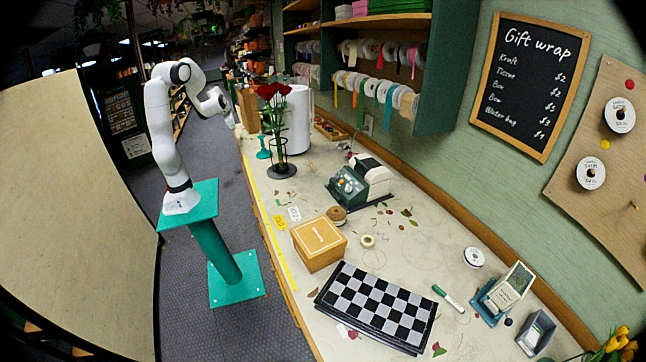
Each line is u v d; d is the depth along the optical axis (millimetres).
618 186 215
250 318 1268
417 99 632
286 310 1334
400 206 867
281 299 1398
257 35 2960
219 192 2341
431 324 443
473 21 423
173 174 802
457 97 594
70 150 630
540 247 476
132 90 2164
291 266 645
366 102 1145
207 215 904
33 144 360
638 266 152
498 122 525
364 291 532
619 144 195
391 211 842
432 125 618
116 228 989
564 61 266
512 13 324
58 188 523
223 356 1034
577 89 267
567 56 252
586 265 320
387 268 638
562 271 399
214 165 2826
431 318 455
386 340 452
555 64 292
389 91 713
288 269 635
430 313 469
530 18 287
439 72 496
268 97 746
